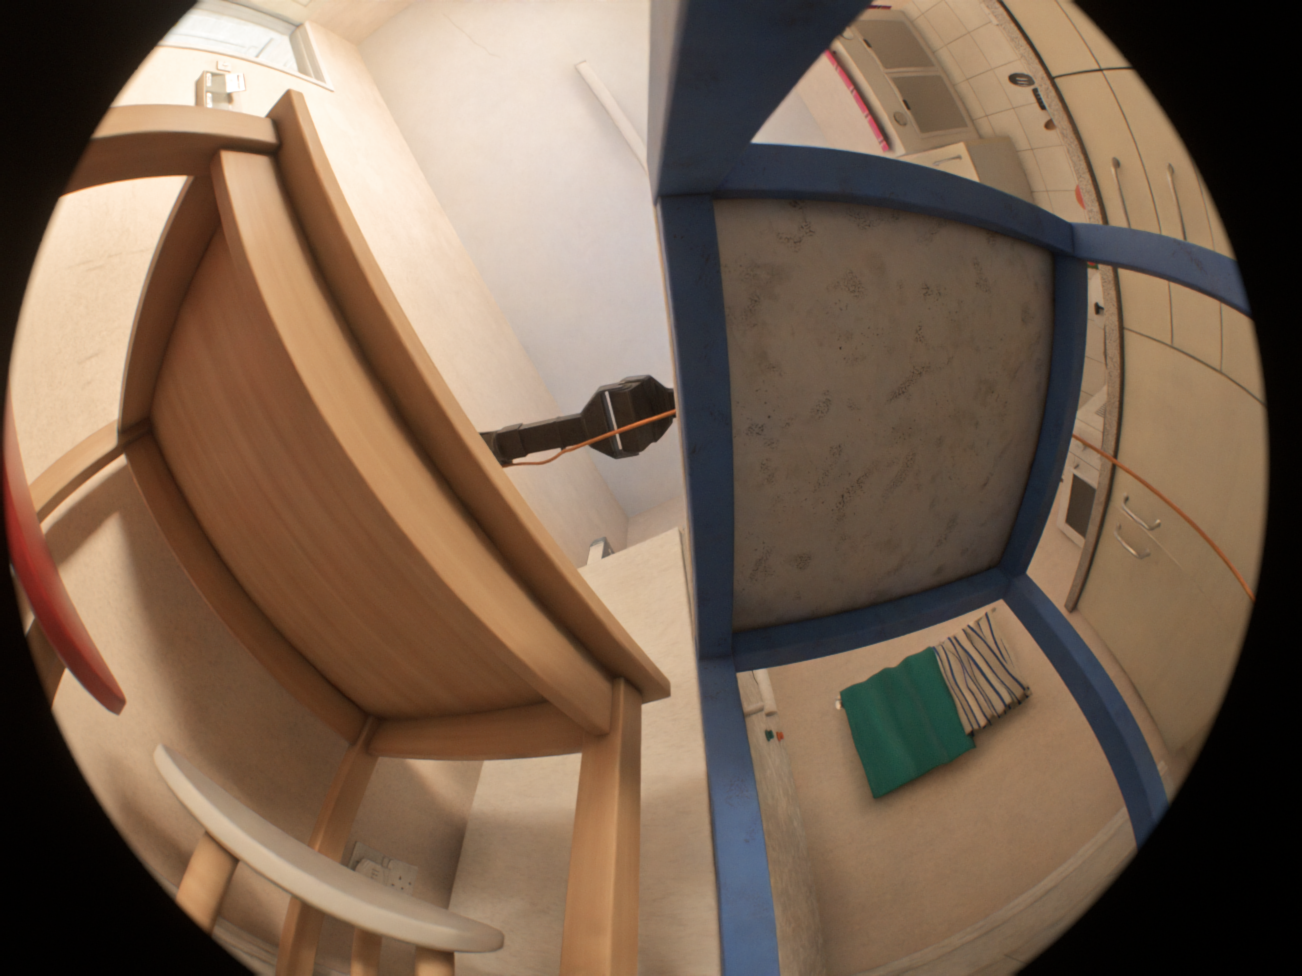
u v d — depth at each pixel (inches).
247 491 11.74
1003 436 11.67
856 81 27.96
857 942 11.32
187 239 5.70
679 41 2.00
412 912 3.50
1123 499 15.07
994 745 21.26
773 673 47.41
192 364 9.15
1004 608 32.82
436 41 50.38
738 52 2.14
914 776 23.52
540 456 72.67
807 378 11.21
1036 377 10.47
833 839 23.97
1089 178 7.51
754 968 3.45
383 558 12.64
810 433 11.96
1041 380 10.49
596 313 84.58
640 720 14.01
